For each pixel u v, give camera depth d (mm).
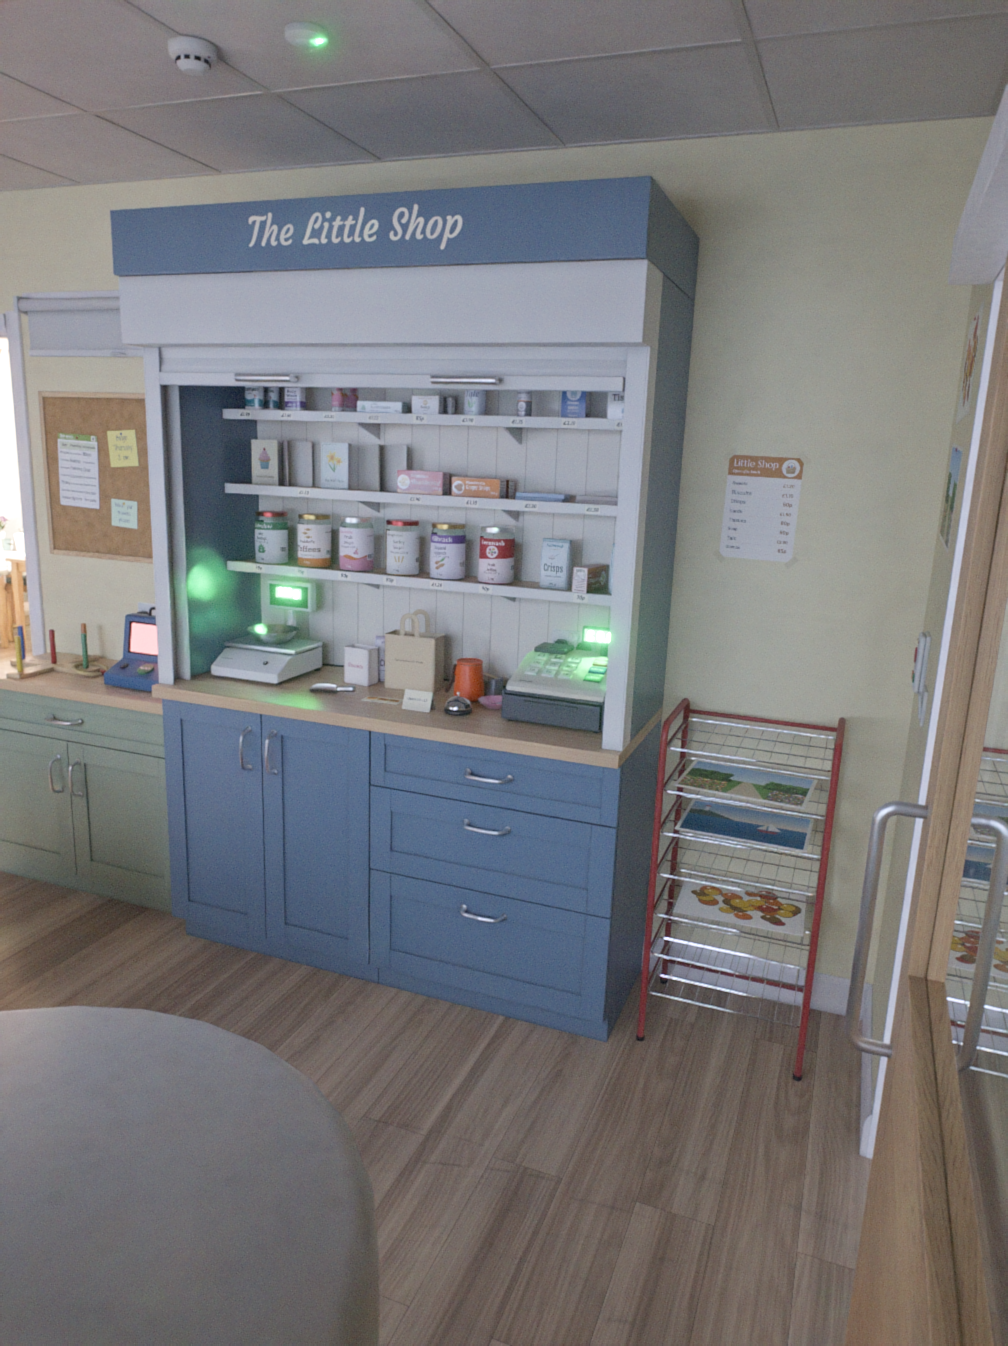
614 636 2438
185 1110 199
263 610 3427
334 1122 200
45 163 3116
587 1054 2715
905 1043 1129
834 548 2701
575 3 1869
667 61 2125
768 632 2815
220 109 2546
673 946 3122
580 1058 2696
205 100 2472
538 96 2361
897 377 2555
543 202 2179
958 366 2499
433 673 3007
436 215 2275
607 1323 1875
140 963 3094
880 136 2456
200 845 3104
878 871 1243
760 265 2620
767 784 2686
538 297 2247
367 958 2943
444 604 3162
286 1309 156
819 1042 2815
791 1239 2096
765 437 2707
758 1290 1963
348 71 2251
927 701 2227
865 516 2654
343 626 3320
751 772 2784
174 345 2684
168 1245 165
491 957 2788
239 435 3195
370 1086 2543
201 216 2502
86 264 3414
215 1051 221
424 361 2488
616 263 2167
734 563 2809
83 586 3726
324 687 2954
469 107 2455
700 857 3035
